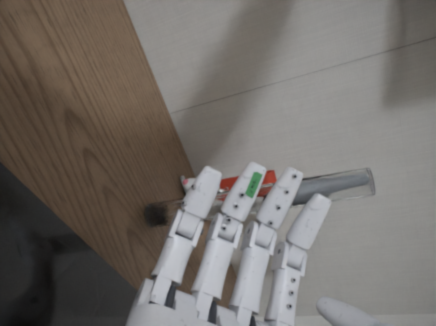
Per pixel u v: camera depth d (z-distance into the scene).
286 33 0.222
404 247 0.281
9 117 0.132
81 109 0.173
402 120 0.230
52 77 0.158
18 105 0.137
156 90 0.259
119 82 0.212
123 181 0.196
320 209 0.154
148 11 0.239
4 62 0.134
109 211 0.179
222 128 0.270
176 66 0.254
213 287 0.133
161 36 0.245
